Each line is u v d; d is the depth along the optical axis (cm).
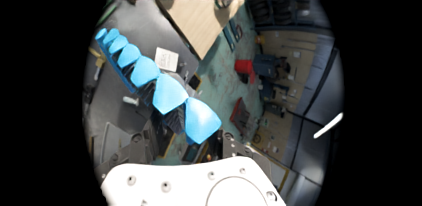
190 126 6.3
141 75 6.1
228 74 215.7
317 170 220.5
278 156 415.3
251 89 344.8
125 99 26.8
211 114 7.3
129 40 23.9
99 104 18.0
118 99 25.3
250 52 279.4
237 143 7.9
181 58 44.6
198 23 45.8
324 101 213.7
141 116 34.0
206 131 6.6
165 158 138.1
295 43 198.7
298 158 332.1
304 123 378.6
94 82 15.0
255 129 557.2
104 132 19.5
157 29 31.7
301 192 236.4
